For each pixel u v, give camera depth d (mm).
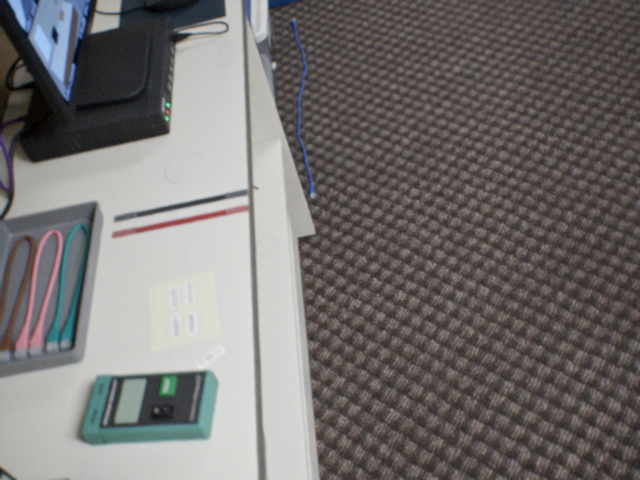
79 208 1036
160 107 1112
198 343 878
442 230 1951
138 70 1163
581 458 1502
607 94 2155
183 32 1319
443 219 1975
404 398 1664
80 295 960
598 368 1619
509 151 2086
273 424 1283
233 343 868
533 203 1949
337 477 1577
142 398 807
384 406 1661
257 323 899
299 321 1758
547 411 1579
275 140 1760
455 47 2433
